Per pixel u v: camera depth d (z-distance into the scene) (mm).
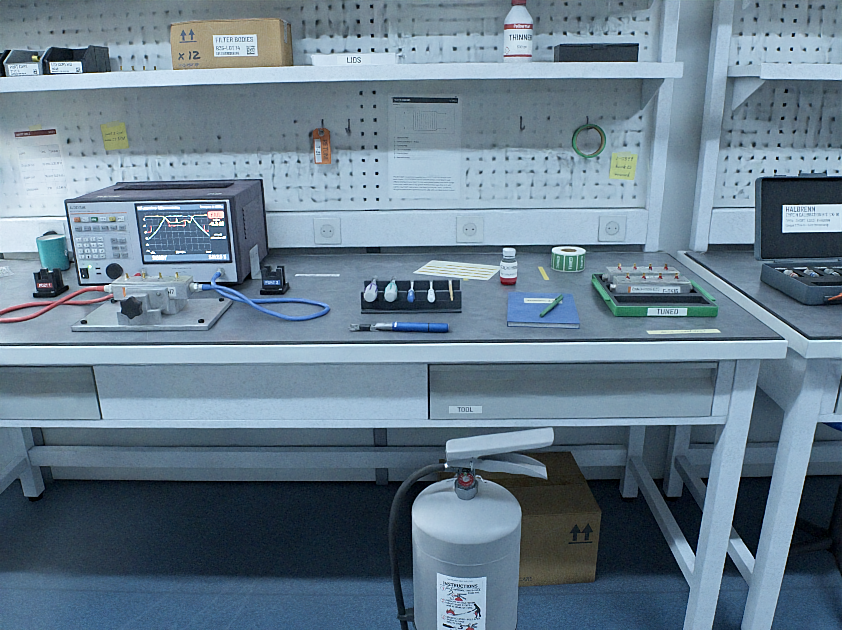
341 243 2010
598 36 1844
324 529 2139
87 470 2383
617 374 1424
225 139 1952
